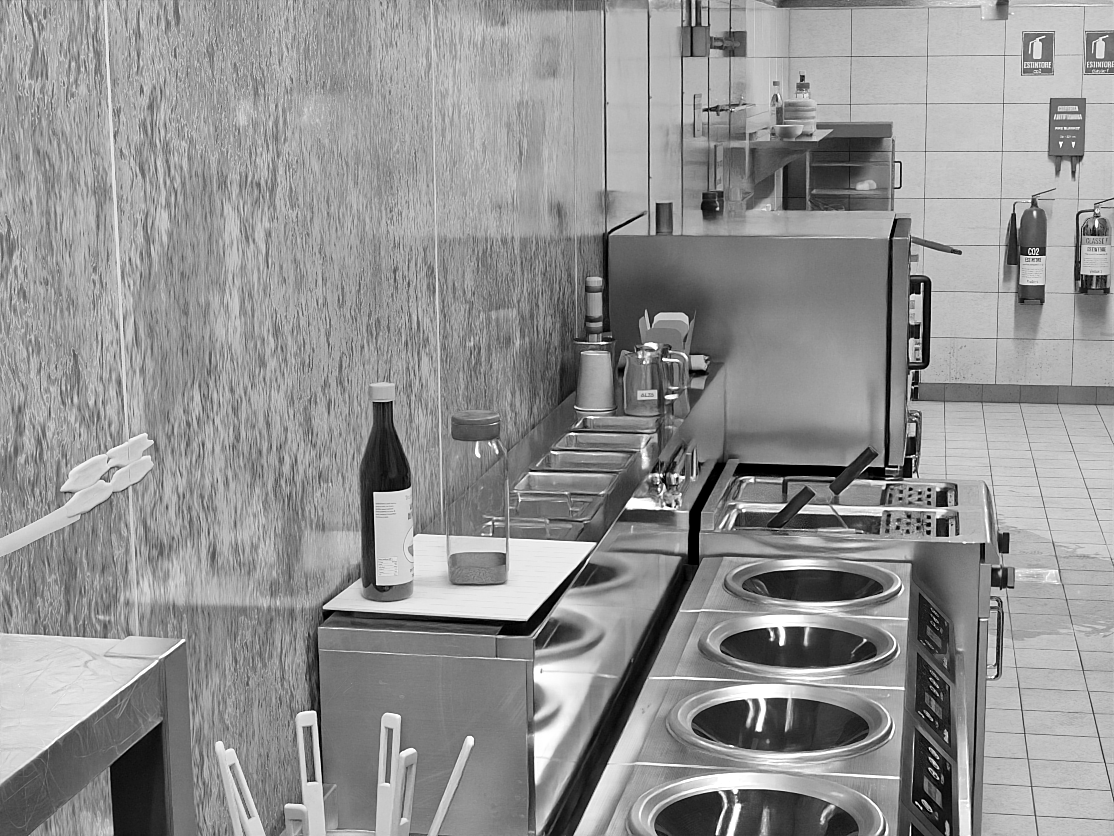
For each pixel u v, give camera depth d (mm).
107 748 1087
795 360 4585
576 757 2748
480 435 2571
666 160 5673
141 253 1920
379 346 2761
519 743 2451
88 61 1788
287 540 2382
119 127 1860
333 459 2560
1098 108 10035
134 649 1174
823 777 2794
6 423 1646
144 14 1912
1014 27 10043
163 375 1983
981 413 10099
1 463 1638
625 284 4631
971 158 10205
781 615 3569
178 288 2017
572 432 3737
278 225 2322
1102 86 10011
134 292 1906
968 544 3960
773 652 3509
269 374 2303
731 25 7354
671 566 3728
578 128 4261
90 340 1808
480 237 3362
